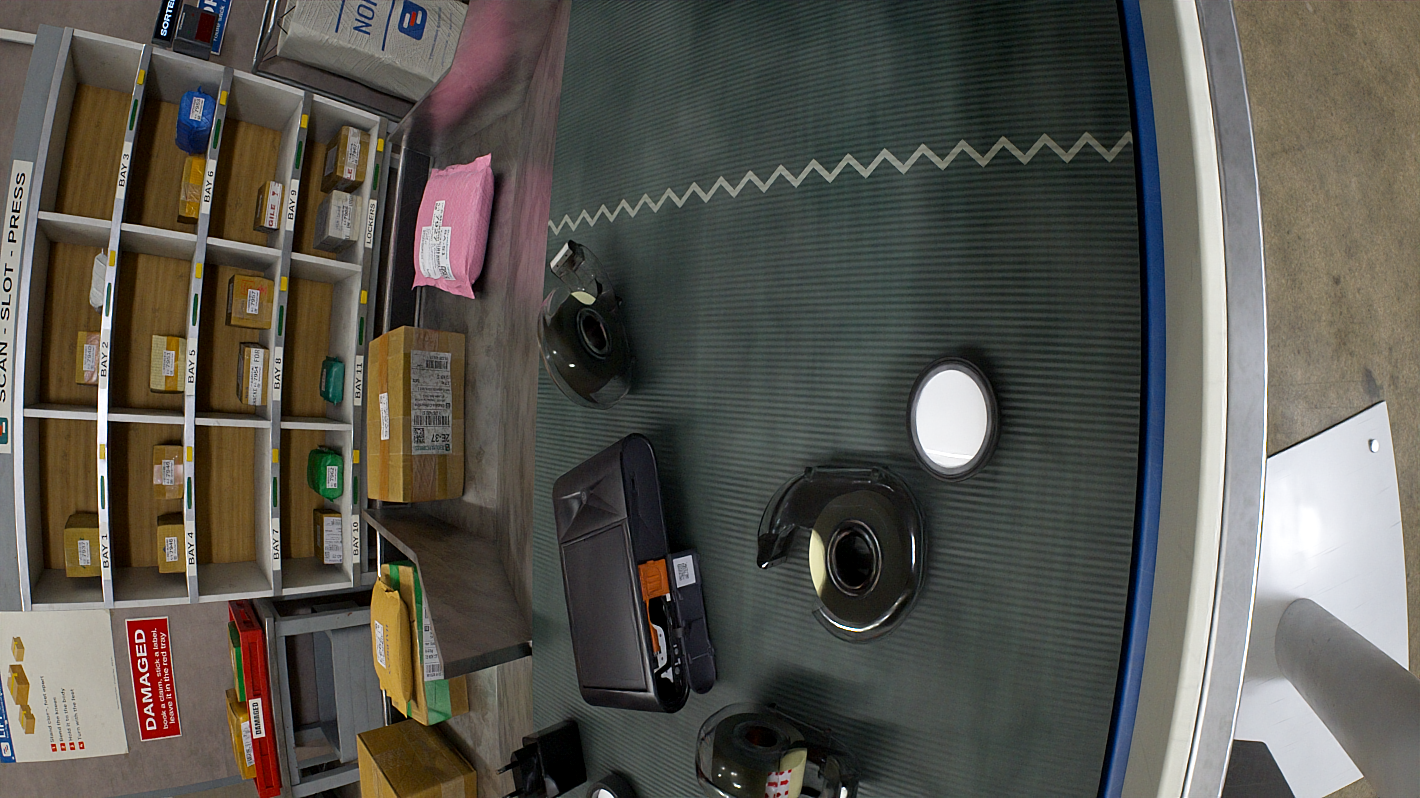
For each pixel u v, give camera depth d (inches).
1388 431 20.84
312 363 72.16
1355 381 22.96
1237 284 5.65
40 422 35.97
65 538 34.93
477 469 34.22
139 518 49.20
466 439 35.10
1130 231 9.43
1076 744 9.72
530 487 20.84
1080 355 10.07
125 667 46.17
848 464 12.96
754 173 14.60
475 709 34.51
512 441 26.26
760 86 14.55
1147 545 9.27
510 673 26.24
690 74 15.95
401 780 31.11
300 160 57.41
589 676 15.80
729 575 14.74
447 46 74.22
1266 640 26.31
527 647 19.81
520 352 24.93
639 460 14.75
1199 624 5.81
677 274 15.99
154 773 47.99
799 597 13.57
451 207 34.01
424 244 36.08
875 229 12.68
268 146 63.00
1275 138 26.29
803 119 13.79
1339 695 16.06
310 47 59.00
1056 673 10.09
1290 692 24.73
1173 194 7.54
